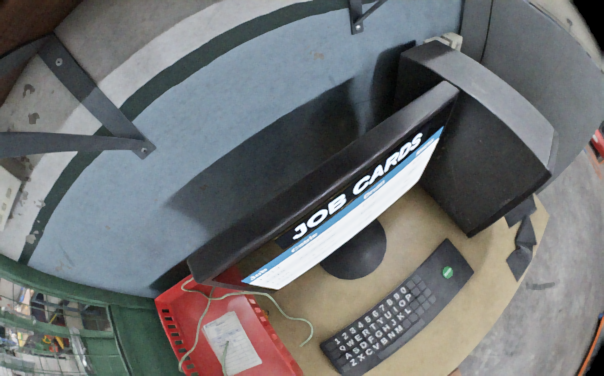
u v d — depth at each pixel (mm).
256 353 420
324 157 568
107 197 283
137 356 383
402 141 231
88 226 287
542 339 471
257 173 468
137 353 391
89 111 179
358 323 445
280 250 256
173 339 428
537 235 369
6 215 119
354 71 389
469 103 267
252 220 218
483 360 675
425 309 412
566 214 735
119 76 181
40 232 210
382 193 335
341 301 496
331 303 500
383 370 385
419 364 364
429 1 297
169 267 533
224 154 378
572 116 167
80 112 173
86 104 171
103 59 152
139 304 522
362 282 504
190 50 214
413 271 479
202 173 379
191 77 243
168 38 185
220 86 278
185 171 353
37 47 66
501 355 624
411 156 290
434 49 325
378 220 564
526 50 229
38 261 229
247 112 339
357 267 513
